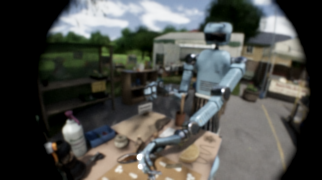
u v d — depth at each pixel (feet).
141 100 10.283
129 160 1.796
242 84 23.866
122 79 9.084
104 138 2.129
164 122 3.004
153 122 2.959
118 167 1.703
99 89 7.162
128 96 9.133
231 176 4.075
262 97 14.465
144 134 2.478
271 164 4.547
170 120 3.209
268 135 6.762
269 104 12.711
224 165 4.581
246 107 11.219
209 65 2.925
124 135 2.189
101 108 8.427
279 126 7.891
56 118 6.392
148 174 1.655
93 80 7.032
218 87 2.261
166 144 1.699
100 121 6.825
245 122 8.264
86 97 6.885
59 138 4.908
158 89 2.149
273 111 10.706
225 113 9.520
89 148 1.973
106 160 1.795
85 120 6.707
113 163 1.762
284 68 20.523
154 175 1.559
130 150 2.077
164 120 3.097
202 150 2.239
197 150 2.091
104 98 7.723
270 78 15.150
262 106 11.865
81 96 7.278
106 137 2.161
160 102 10.590
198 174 1.720
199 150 2.235
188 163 1.921
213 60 2.851
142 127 2.712
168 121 3.088
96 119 6.973
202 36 18.969
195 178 1.652
